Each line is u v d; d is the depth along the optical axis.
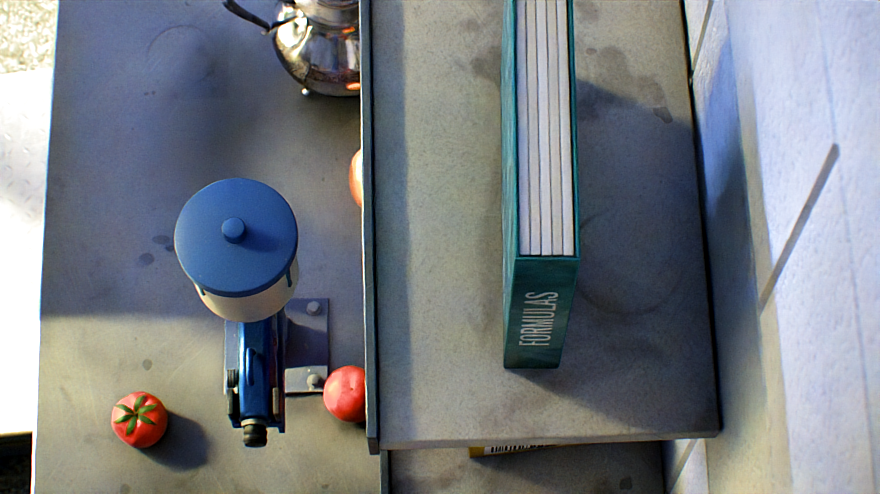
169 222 1.937
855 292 0.764
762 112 0.958
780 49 0.902
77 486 1.827
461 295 1.142
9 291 2.670
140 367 1.876
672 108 1.192
